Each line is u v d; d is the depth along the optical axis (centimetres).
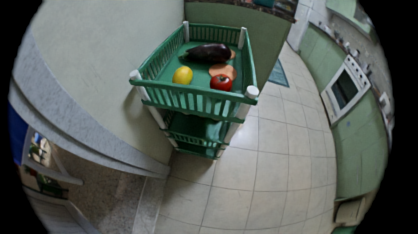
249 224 57.7
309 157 80.9
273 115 107.0
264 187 73.0
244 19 47.0
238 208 66.1
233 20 49.2
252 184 75.3
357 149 39.1
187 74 33.5
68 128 12.1
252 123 102.8
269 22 43.5
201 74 40.5
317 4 75.6
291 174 75.5
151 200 68.6
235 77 39.0
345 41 65.6
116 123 27.5
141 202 66.8
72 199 50.5
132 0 18.0
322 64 111.4
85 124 16.3
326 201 49.9
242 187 74.7
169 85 24.4
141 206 65.0
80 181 61.2
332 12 62.7
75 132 13.8
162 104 32.0
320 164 74.7
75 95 13.8
